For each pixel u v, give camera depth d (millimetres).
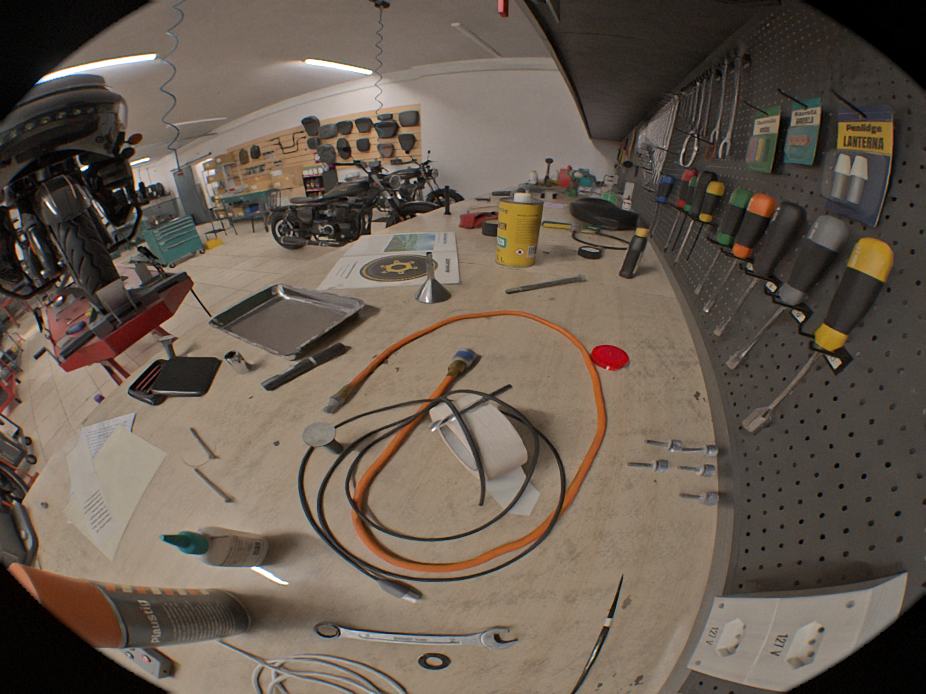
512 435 217
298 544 184
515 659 97
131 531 133
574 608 142
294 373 355
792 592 52
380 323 466
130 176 621
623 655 86
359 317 480
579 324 474
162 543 139
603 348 403
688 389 354
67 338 560
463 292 553
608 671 71
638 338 447
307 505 220
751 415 195
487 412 227
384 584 155
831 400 133
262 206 5177
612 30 237
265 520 198
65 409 939
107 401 278
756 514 150
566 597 152
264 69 1440
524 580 170
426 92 2688
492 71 2265
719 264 383
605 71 524
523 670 84
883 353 92
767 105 164
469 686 68
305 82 2275
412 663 90
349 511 221
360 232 2650
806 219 176
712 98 323
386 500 234
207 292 2285
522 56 1914
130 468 201
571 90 766
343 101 3013
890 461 60
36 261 408
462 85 2522
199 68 843
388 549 192
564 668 83
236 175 4574
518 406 335
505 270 642
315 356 376
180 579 111
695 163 483
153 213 5341
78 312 730
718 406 305
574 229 918
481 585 166
